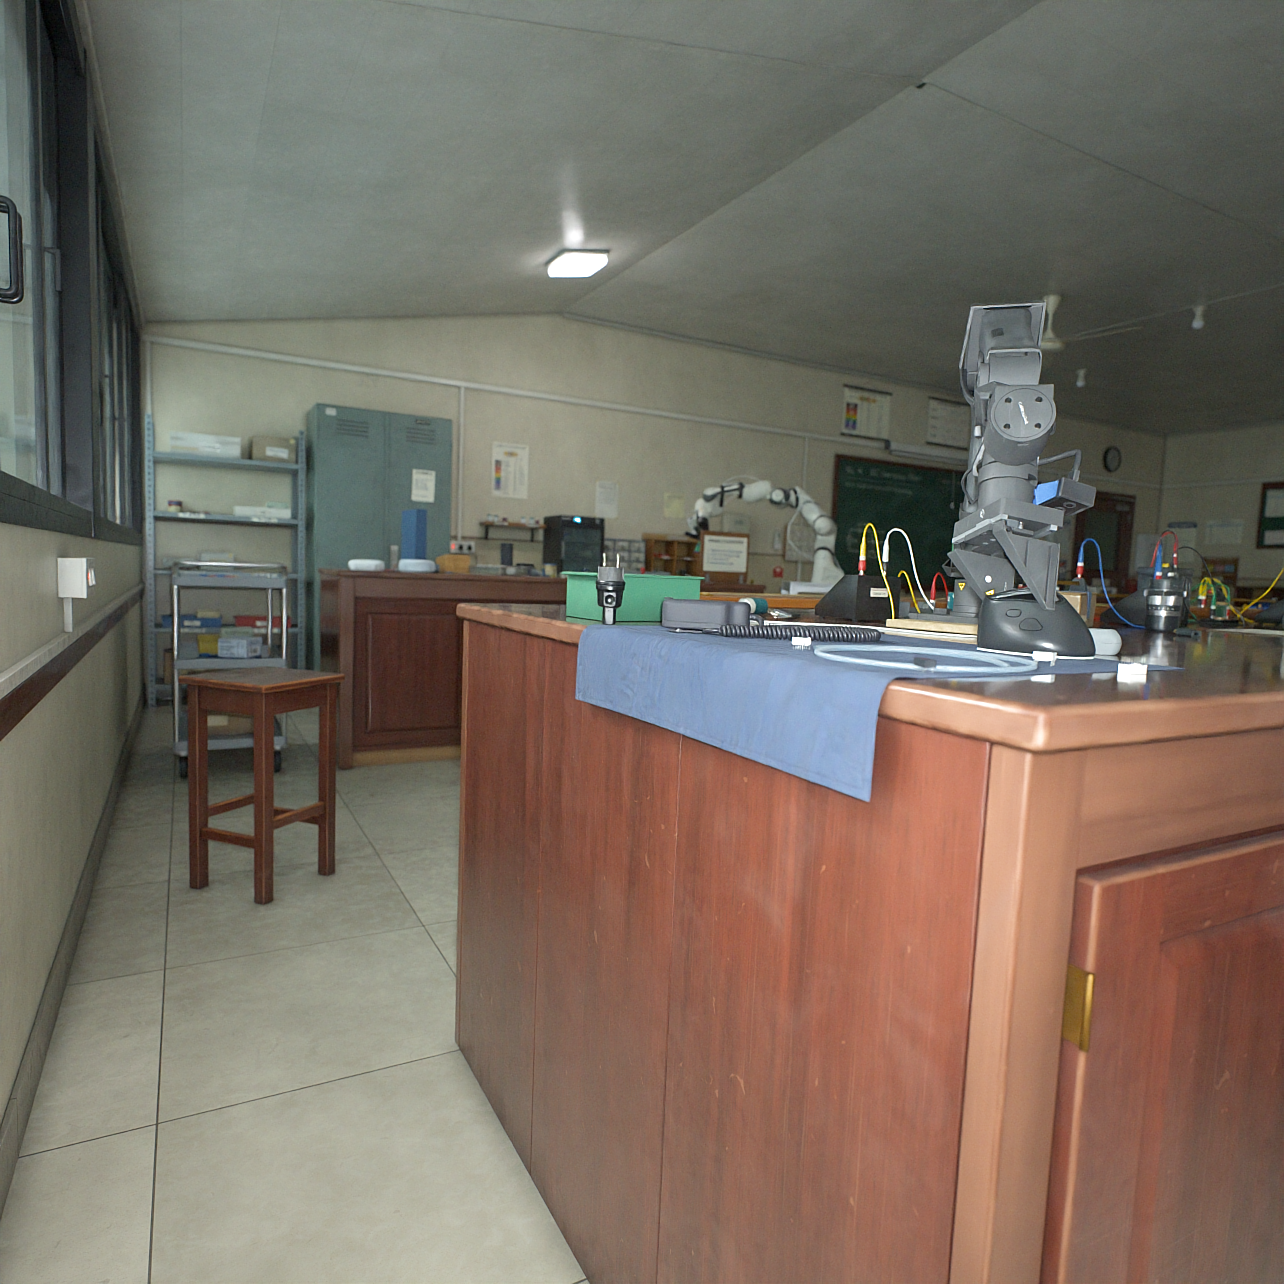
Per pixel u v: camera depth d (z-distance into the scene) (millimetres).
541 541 6731
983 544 914
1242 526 9884
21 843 1417
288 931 2151
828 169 4137
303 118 2999
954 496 8903
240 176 3400
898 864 629
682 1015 906
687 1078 898
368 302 5551
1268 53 3121
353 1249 1166
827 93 3372
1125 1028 593
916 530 8684
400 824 3068
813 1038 716
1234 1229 701
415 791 3520
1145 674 745
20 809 1411
